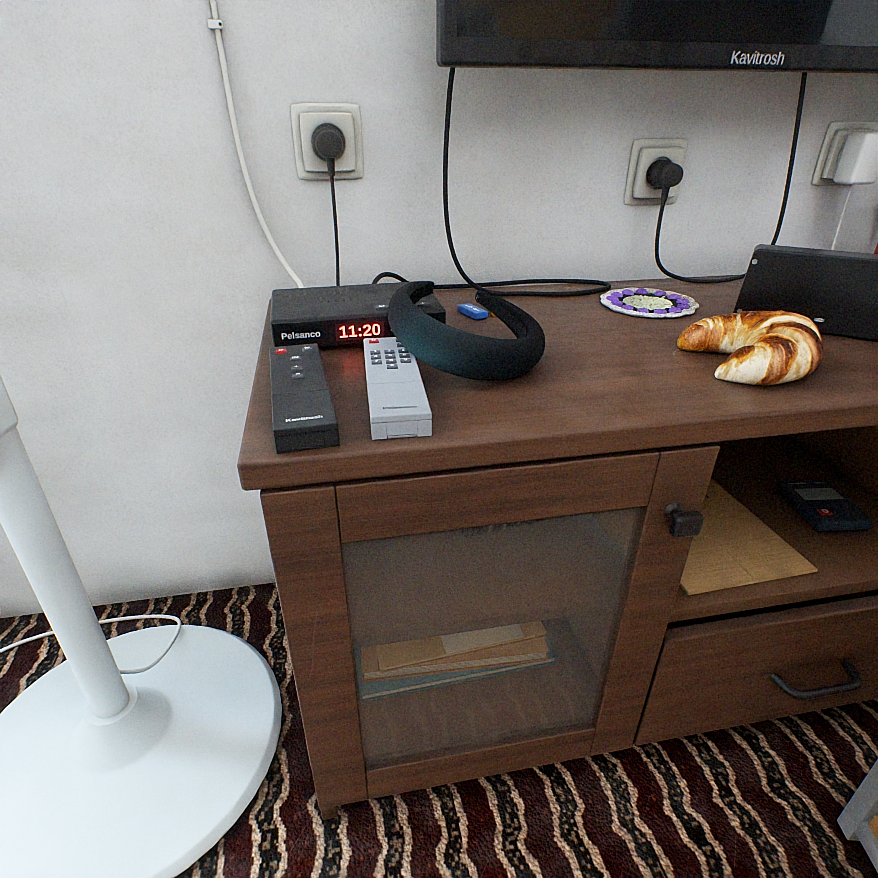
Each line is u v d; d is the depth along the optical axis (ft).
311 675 1.726
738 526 2.398
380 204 2.461
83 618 2.078
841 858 2.145
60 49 2.009
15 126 2.092
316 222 2.448
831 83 2.566
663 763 2.456
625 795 2.341
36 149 2.138
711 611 2.057
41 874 2.022
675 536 1.601
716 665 2.113
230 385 2.736
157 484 2.924
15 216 2.231
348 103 2.245
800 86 2.357
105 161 2.197
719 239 2.838
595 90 2.398
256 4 2.049
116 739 2.310
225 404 2.779
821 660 2.235
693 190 2.690
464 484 1.477
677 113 2.505
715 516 2.457
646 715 2.193
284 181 2.347
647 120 2.496
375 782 2.072
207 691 2.630
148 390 2.672
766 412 1.558
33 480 1.811
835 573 2.178
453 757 2.087
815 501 2.489
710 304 2.413
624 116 2.470
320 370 1.631
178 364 2.638
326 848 2.171
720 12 2.027
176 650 2.843
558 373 1.781
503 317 2.008
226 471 2.961
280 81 2.176
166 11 2.012
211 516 3.080
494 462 1.460
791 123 2.621
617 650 1.953
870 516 2.483
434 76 2.263
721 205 2.753
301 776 2.405
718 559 2.222
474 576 2.077
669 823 2.250
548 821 2.255
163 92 2.125
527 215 2.602
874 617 2.154
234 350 2.655
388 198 2.455
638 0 1.962
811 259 2.000
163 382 2.667
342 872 2.103
